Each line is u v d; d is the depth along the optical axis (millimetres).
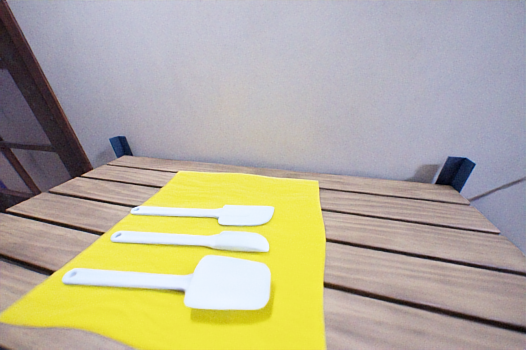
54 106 603
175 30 411
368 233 293
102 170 516
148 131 560
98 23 447
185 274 244
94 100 558
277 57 386
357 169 452
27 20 492
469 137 366
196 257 265
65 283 235
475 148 372
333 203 359
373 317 196
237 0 359
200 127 509
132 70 482
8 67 588
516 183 382
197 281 218
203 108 481
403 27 318
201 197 390
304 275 237
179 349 178
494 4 281
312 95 402
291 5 342
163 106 508
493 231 289
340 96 389
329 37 349
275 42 374
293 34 361
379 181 420
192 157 564
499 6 281
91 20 448
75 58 508
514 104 327
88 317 204
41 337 191
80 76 531
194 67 438
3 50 561
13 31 511
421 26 312
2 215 362
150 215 346
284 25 358
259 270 228
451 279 227
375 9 316
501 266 239
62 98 586
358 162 444
